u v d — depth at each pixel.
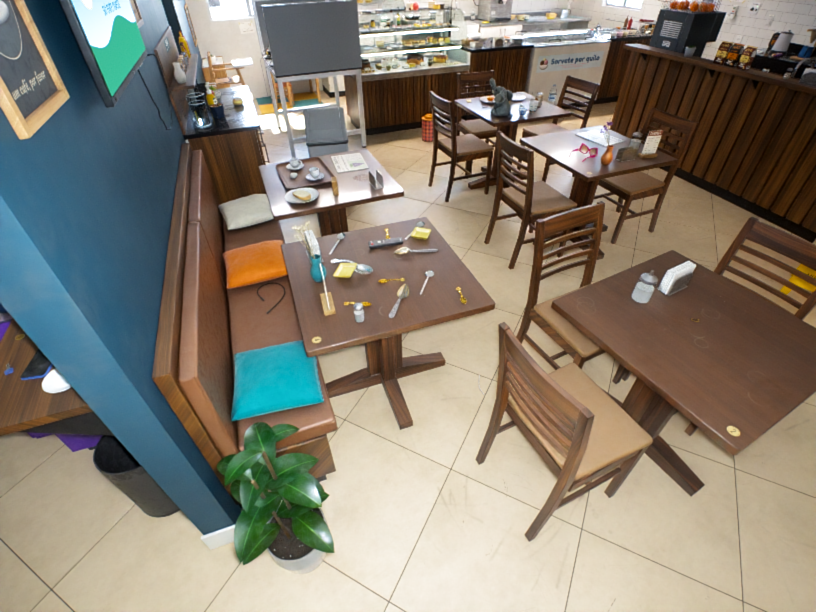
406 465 1.956
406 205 3.930
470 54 5.221
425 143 5.174
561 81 5.817
